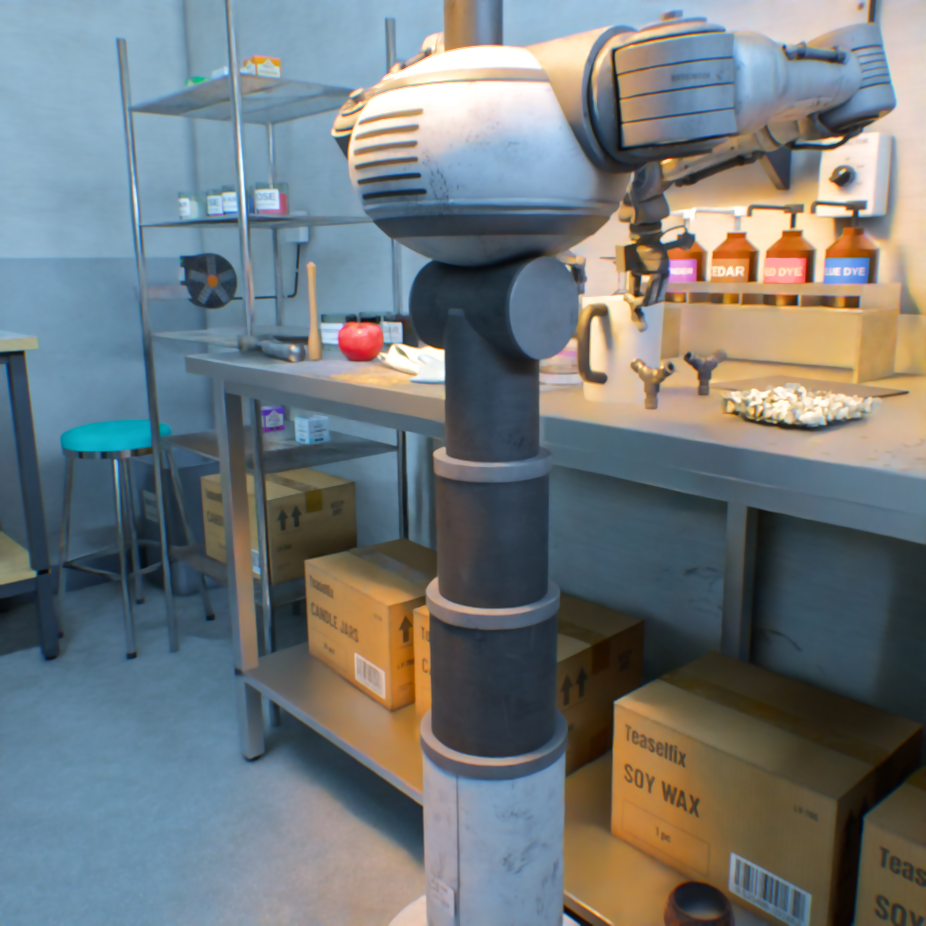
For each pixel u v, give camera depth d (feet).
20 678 7.871
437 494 2.846
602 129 2.281
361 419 4.767
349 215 8.082
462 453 2.747
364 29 7.520
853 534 4.979
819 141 4.788
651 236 3.285
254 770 6.408
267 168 8.295
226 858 5.465
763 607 5.481
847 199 4.547
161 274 10.104
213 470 9.728
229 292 8.242
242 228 6.181
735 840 3.937
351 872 5.328
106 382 9.885
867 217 4.661
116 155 9.583
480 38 2.482
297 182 8.637
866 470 2.567
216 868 5.376
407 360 4.764
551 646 2.896
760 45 2.197
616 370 3.689
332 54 7.907
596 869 4.236
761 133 2.890
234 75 5.969
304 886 5.213
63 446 8.226
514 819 2.883
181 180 10.089
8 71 8.789
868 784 3.738
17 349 7.458
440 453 2.855
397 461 7.459
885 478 2.530
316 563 6.373
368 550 6.638
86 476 9.899
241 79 6.217
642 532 6.102
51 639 8.186
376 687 5.847
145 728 7.003
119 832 5.726
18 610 9.420
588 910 3.985
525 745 2.880
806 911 3.724
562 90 2.290
